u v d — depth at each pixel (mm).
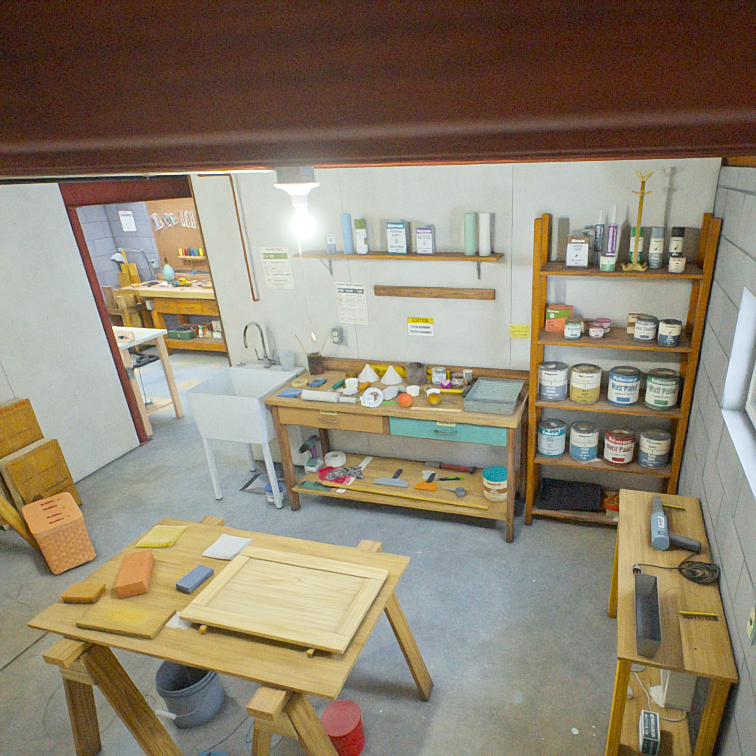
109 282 7086
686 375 2897
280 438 3500
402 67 156
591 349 3305
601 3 138
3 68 188
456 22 148
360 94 162
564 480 3684
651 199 2883
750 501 1674
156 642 1761
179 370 6490
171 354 7052
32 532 3053
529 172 2981
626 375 3007
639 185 2870
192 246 6796
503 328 3394
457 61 151
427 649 2644
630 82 143
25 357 3701
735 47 135
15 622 2864
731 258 2278
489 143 529
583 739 2213
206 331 6962
